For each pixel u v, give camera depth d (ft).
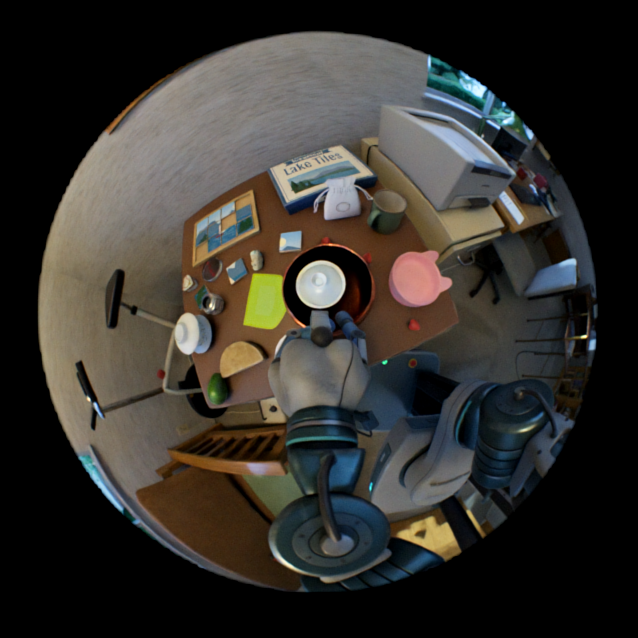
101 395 0.943
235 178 1.664
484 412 0.343
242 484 2.014
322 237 1.373
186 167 1.115
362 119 1.189
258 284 1.393
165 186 1.154
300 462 0.256
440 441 0.579
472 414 0.455
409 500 0.642
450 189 0.880
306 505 0.167
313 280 1.034
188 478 1.281
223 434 2.830
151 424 1.822
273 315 1.337
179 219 1.776
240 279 1.423
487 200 0.939
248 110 0.788
